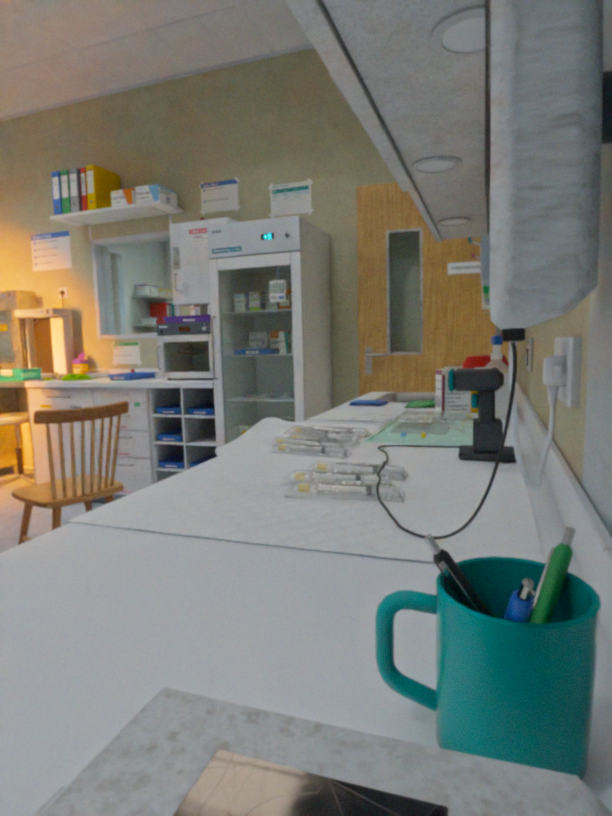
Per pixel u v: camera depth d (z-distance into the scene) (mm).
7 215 4469
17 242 4468
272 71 3552
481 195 1599
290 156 3586
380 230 3283
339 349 3643
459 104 972
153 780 118
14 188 4408
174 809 111
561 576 278
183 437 3489
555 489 698
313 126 3508
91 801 113
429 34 743
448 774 118
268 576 504
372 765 122
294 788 115
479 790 113
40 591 481
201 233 3594
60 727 305
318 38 731
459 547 555
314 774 118
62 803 112
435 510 678
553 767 240
